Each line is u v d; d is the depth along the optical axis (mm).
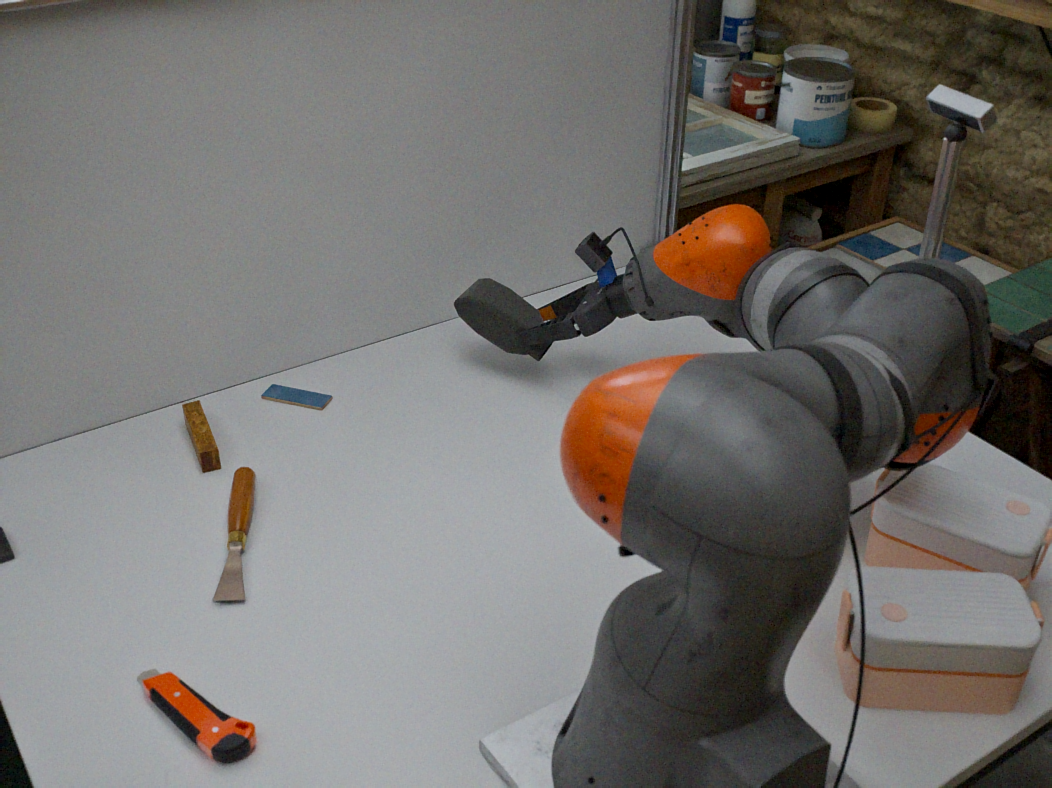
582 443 917
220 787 1127
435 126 1728
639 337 1874
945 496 1353
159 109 1481
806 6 2868
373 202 1728
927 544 1341
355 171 1686
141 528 1457
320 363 1796
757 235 1496
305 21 1537
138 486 1530
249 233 1636
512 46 1738
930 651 1169
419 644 1293
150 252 1565
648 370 930
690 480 853
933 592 1216
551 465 1579
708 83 2739
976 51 2516
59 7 1357
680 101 1949
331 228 1708
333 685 1241
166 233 1566
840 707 1222
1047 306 2117
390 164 1714
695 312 1567
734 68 2648
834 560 883
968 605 1199
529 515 1488
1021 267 2585
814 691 1240
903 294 1133
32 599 1346
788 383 997
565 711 1195
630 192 2013
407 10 1613
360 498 1514
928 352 1095
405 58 1646
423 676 1253
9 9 1300
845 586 1380
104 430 1638
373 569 1398
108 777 1135
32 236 1465
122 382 1632
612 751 1026
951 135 1469
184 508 1492
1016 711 1218
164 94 1476
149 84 1459
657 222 2072
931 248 1554
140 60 1439
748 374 971
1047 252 2519
